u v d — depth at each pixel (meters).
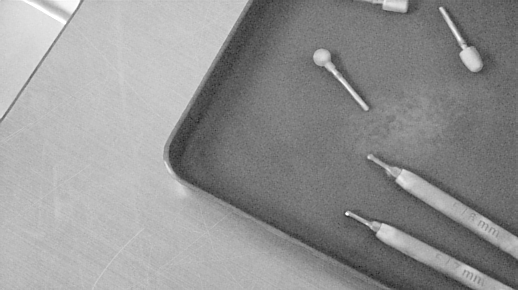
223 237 0.566
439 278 0.558
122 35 0.595
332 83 0.585
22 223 0.568
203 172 0.572
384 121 0.580
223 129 0.578
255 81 0.585
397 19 0.595
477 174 0.573
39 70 0.590
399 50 0.590
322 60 0.579
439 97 0.583
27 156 0.577
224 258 0.564
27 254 0.564
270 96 0.583
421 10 0.596
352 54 0.590
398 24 0.594
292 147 0.576
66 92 0.587
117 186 0.573
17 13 0.801
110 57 0.592
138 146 0.579
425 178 0.572
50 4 0.797
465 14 0.596
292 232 0.562
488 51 0.590
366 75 0.587
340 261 0.555
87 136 0.580
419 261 0.555
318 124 0.579
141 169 0.576
